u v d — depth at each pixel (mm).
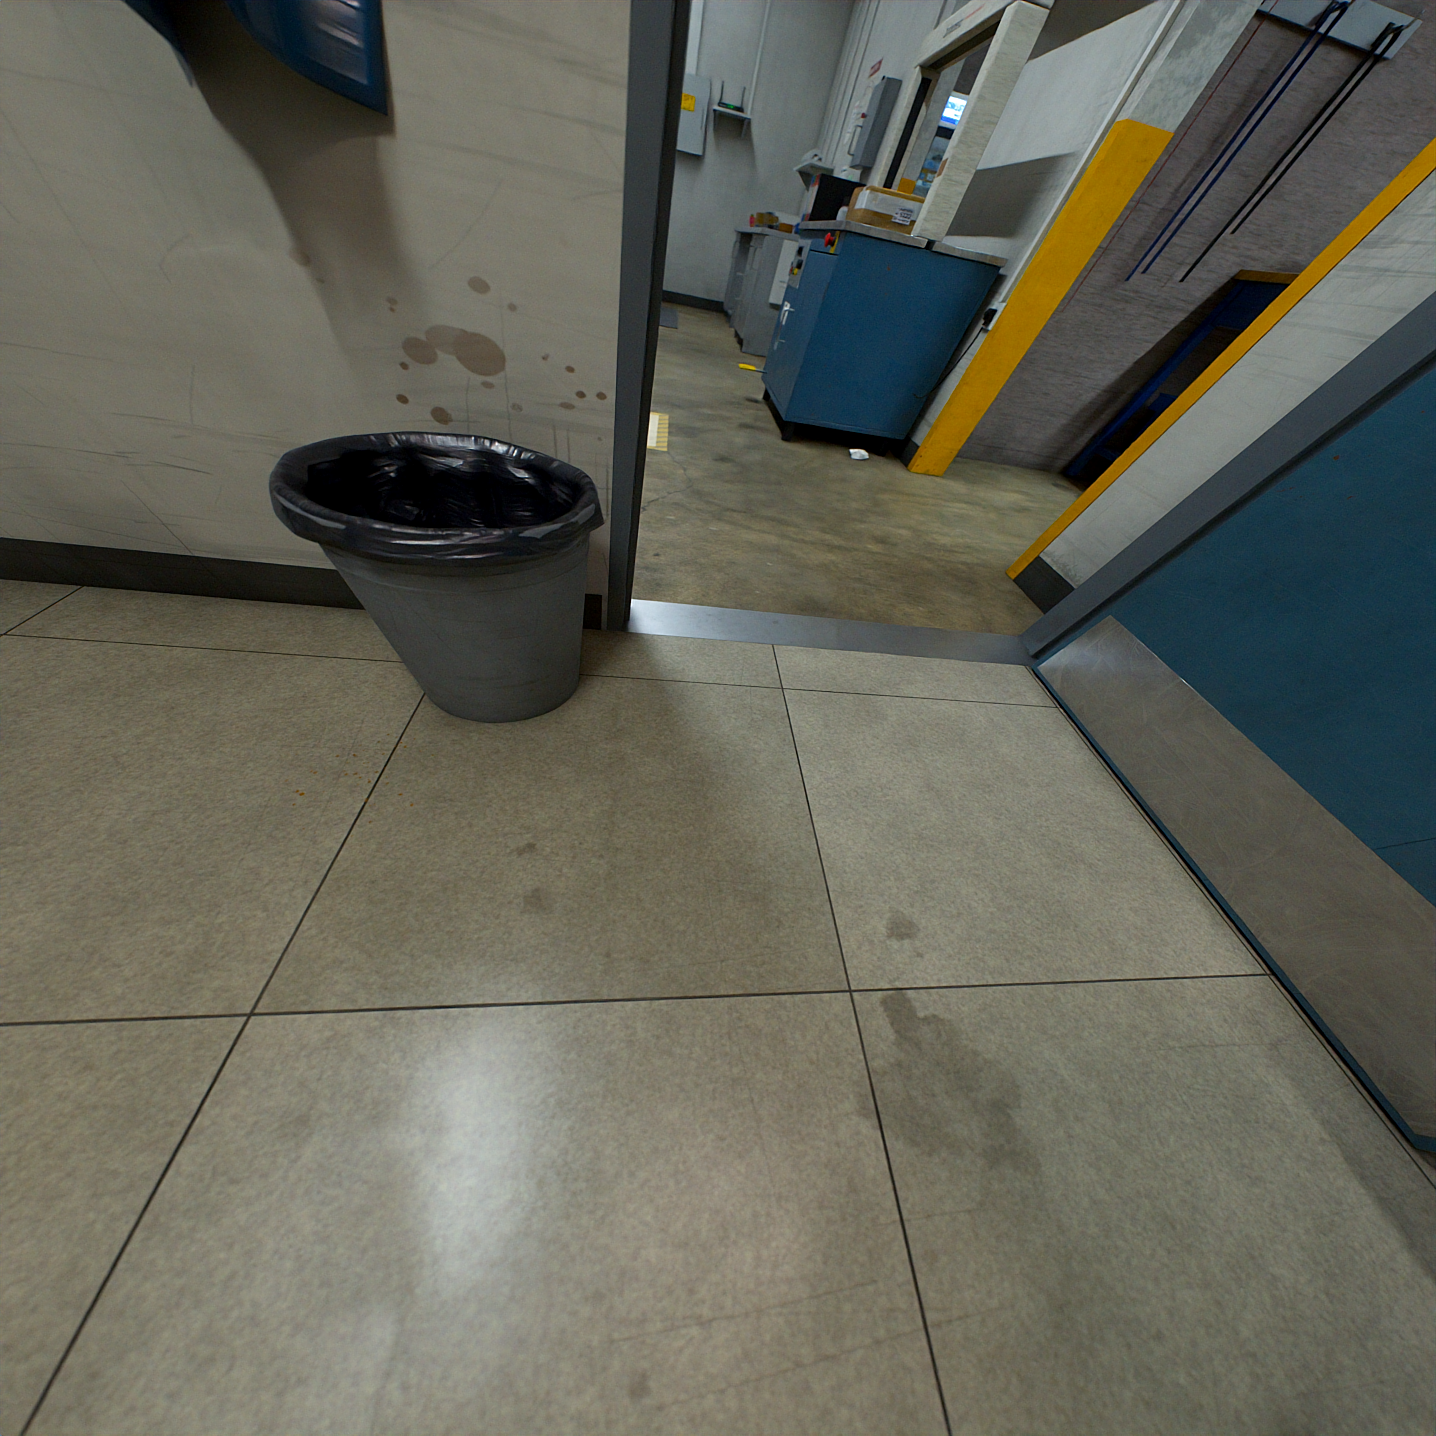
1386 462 608
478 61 372
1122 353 2036
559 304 505
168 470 649
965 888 680
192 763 628
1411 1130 535
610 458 654
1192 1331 411
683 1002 525
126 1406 312
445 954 521
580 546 543
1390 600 592
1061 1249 434
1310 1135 530
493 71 376
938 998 570
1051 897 692
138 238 452
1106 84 1323
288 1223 375
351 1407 324
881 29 3014
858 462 2076
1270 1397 392
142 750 630
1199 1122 522
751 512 1506
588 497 510
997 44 1239
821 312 1701
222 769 629
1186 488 1014
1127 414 2206
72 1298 336
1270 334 902
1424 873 546
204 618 814
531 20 357
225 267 472
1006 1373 379
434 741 713
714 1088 476
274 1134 407
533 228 454
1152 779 832
